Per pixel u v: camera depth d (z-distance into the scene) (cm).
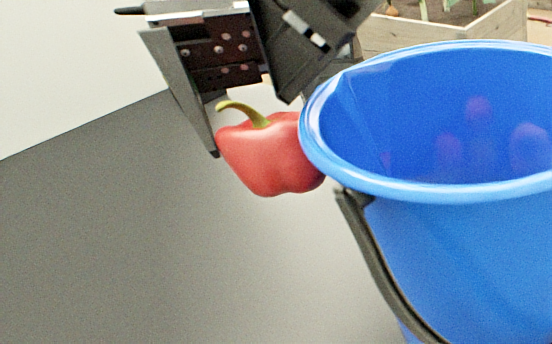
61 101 83.8
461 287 37.6
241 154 37.0
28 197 70.9
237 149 36.9
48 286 57.7
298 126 35.3
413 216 32.7
